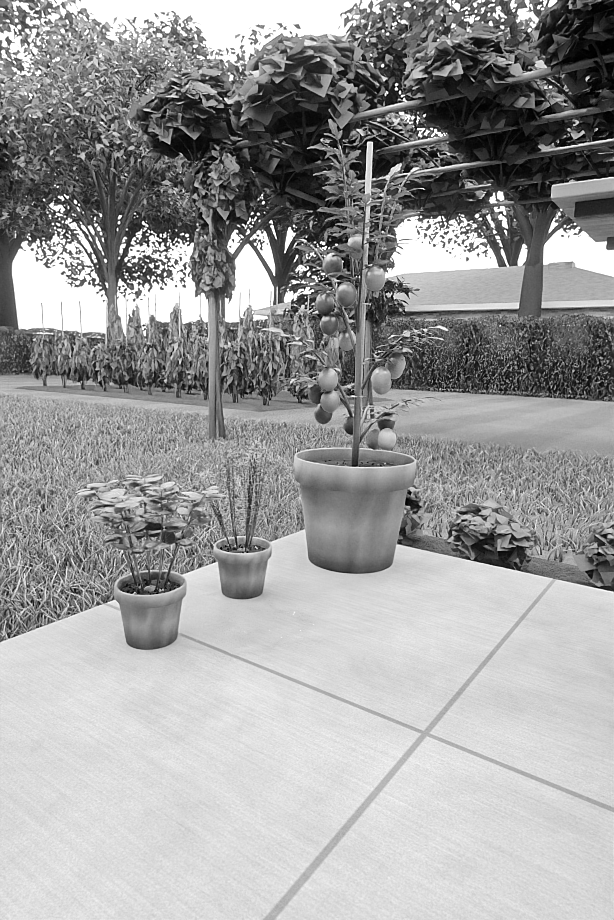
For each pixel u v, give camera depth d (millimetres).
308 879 655
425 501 3037
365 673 1091
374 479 1513
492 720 958
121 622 1269
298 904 625
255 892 637
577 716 976
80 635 1205
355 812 754
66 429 5380
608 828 740
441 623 1310
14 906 613
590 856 697
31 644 1162
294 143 4754
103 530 2353
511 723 952
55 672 1063
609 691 1054
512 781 819
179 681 1046
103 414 6972
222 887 642
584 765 856
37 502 2731
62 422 5635
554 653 1188
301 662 1124
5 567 1894
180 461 3788
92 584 1728
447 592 1489
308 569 1623
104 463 3870
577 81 3312
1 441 4513
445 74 3315
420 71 3406
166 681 1045
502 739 910
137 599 1116
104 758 841
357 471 1504
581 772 841
